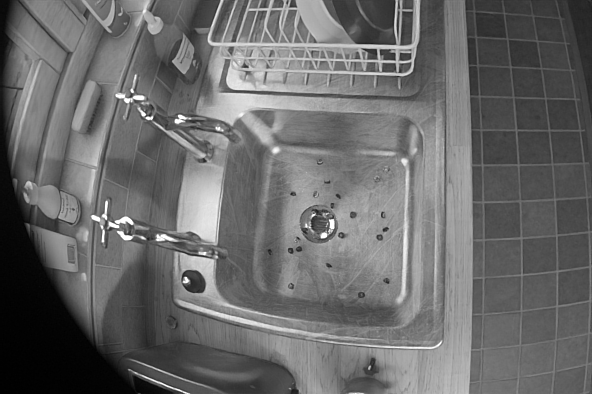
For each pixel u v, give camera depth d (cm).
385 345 49.6
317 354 48.2
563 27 192.1
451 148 65.9
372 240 73.7
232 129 49.8
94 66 50.4
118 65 50.7
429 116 68.3
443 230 59.0
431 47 74.8
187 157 61.8
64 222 34.5
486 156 159.2
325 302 66.0
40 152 36.7
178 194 58.8
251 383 34.7
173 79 67.9
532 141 162.8
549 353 119.2
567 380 112.2
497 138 163.1
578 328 124.0
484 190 152.5
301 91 70.1
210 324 48.2
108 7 47.6
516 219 147.0
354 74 72.0
